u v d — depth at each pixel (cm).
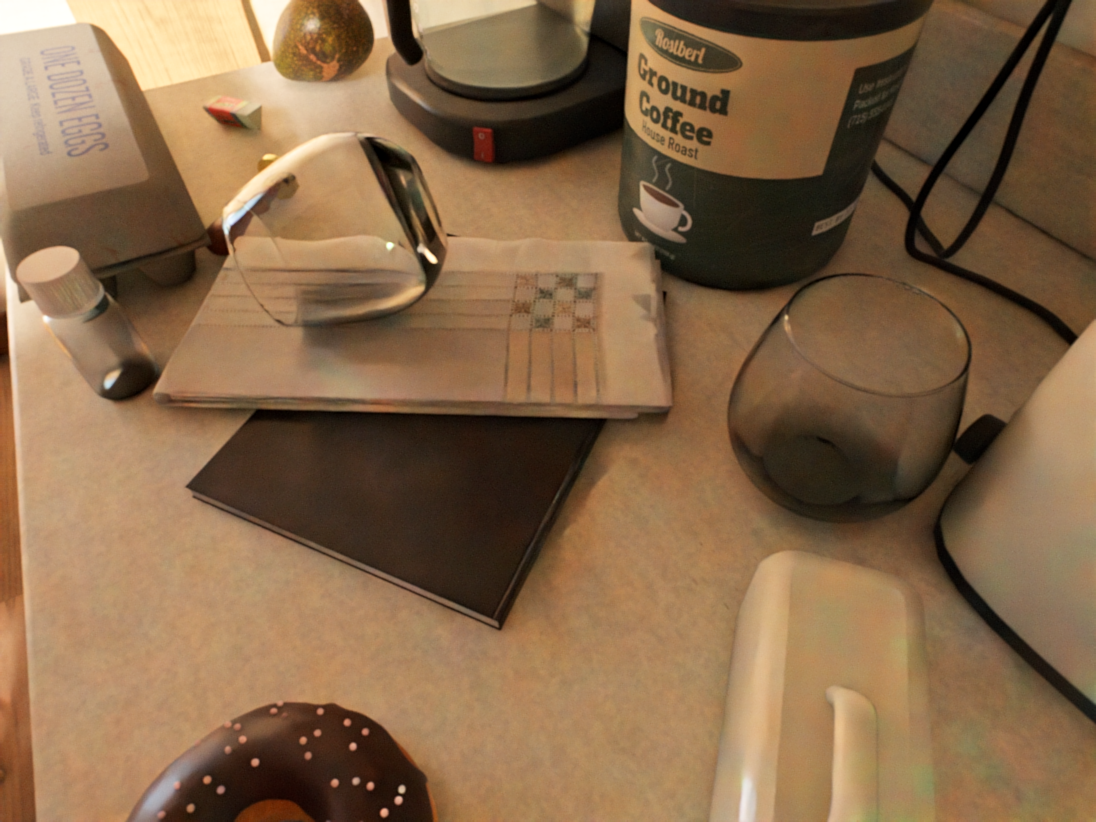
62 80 47.6
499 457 34.5
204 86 63.0
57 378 39.7
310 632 29.8
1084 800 25.4
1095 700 25.8
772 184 37.6
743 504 33.7
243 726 23.8
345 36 58.3
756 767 21.6
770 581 25.7
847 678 23.1
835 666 23.3
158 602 30.8
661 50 35.7
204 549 32.5
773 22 31.6
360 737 23.7
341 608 30.5
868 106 35.4
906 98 52.6
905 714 22.3
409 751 26.7
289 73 61.1
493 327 39.2
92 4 130.5
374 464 34.3
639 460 35.5
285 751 23.0
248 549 32.4
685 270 43.3
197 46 141.7
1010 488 26.1
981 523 27.8
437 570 30.6
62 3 132.6
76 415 37.9
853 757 20.2
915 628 24.4
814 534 32.6
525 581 31.2
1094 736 26.8
